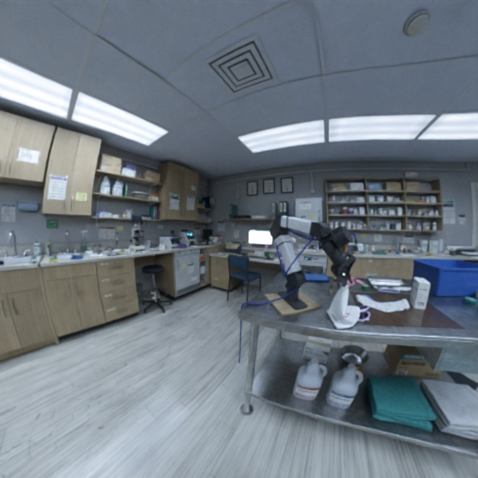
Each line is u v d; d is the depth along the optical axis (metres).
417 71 0.456
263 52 0.691
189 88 1.059
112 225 1.999
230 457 0.364
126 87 0.892
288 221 0.713
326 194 2.356
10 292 0.576
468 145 0.781
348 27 0.397
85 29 0.345
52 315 0.853
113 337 1.233
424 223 1.508
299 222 0.655
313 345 0.911
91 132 1.372
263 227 3.197
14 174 0.695
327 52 0.598
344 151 1.985
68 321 0.979
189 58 0.737
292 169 2.858
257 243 3.157
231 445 0.428
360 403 0.428
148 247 2.278
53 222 1.242
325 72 0.771
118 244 2.070
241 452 0.389
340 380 0.504
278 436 0.463
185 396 0.752
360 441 0.327
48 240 1.188
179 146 2.176
